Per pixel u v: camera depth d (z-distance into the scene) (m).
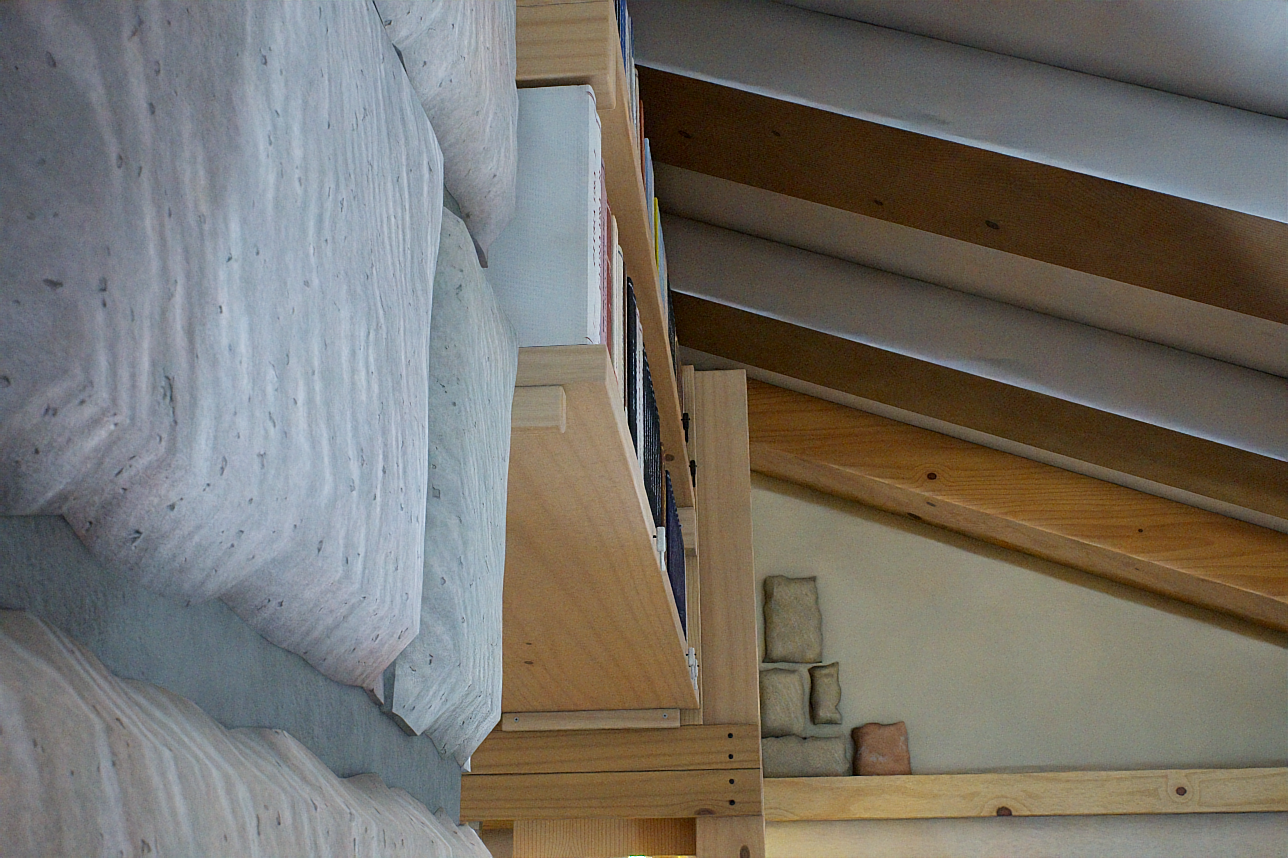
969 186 1.783
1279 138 1.666
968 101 1.725
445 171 0.735
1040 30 1.685
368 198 0.484
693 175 2.305
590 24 0.949
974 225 1.864
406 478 0.519
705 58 1.786
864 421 2.970
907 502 2.978
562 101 0.929
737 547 2.075
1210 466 2.293
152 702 0.346
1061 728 2.983
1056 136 1.695
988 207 1.812
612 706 1.934
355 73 0.477
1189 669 3.007
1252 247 1.690
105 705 0.295
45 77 0.288
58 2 0.296
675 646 1.565
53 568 0.311
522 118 0.927
